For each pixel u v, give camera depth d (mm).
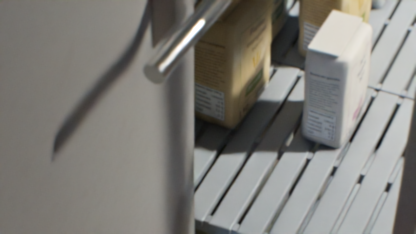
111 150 878
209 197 1367
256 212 1349
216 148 1434
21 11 677
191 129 1043
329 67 1343
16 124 716
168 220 1058
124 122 886
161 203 1025
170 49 779
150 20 873
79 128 809
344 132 1417
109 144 870
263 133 1624
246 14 1362
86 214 869
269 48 1466
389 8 1679
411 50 1600
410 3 1691
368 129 1467
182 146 1033
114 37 819
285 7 1596
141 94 902
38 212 786
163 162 998
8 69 684
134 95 888
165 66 771
